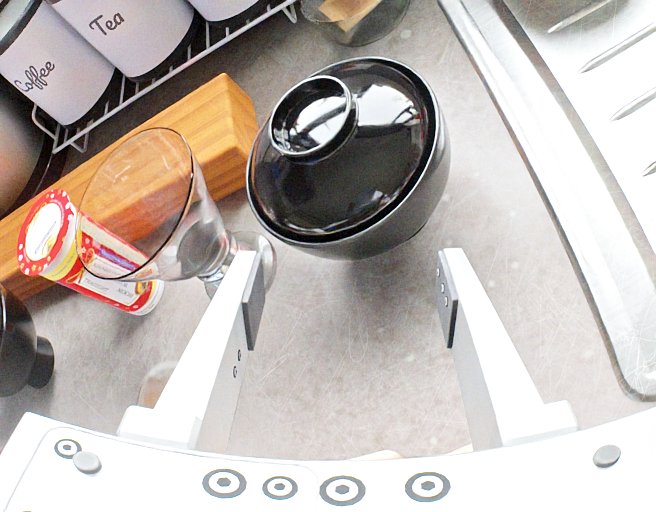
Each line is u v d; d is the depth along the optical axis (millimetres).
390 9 471
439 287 184
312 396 300
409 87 294
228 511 69
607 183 288
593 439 78
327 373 306
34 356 382
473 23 411
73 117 554
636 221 268
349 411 283
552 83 349
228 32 526
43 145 588
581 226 280
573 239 277
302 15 528
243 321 163
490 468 77
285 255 376
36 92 522
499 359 125
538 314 266
